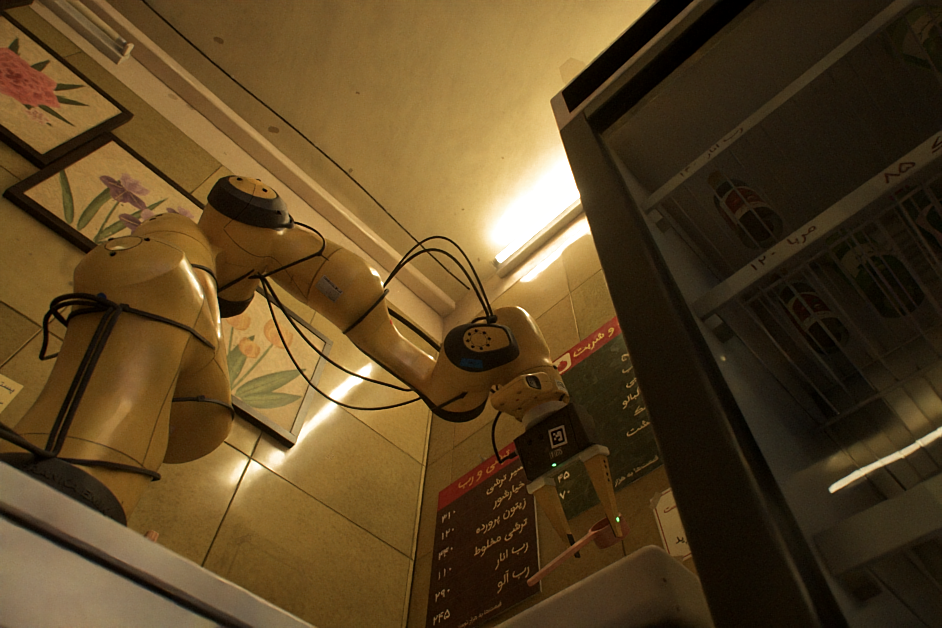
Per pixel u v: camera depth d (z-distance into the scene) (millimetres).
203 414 638
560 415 892
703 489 363
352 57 2123
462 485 1685
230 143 2212
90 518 261
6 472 249
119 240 571
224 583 287
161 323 558
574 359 1688
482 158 2302
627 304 545
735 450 365
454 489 1702
